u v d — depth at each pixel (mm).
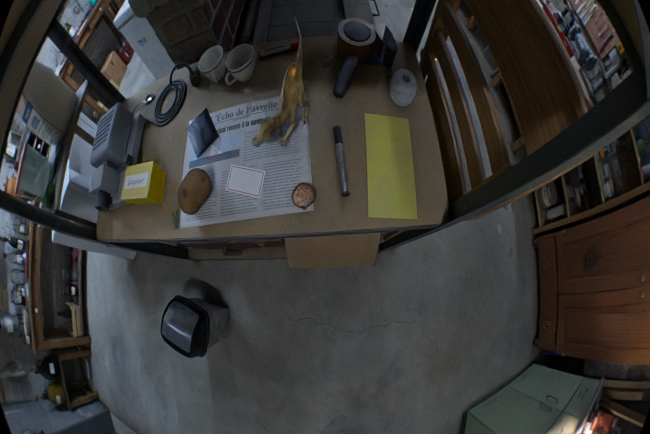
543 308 950
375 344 1063
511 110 1374
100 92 360
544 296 956
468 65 310
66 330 728
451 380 1013
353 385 1022
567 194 778
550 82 144
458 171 423
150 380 959
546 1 581
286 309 1090
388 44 433
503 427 602
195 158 436
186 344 682
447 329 1071
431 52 475
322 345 1060
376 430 969
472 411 873
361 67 482
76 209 501
